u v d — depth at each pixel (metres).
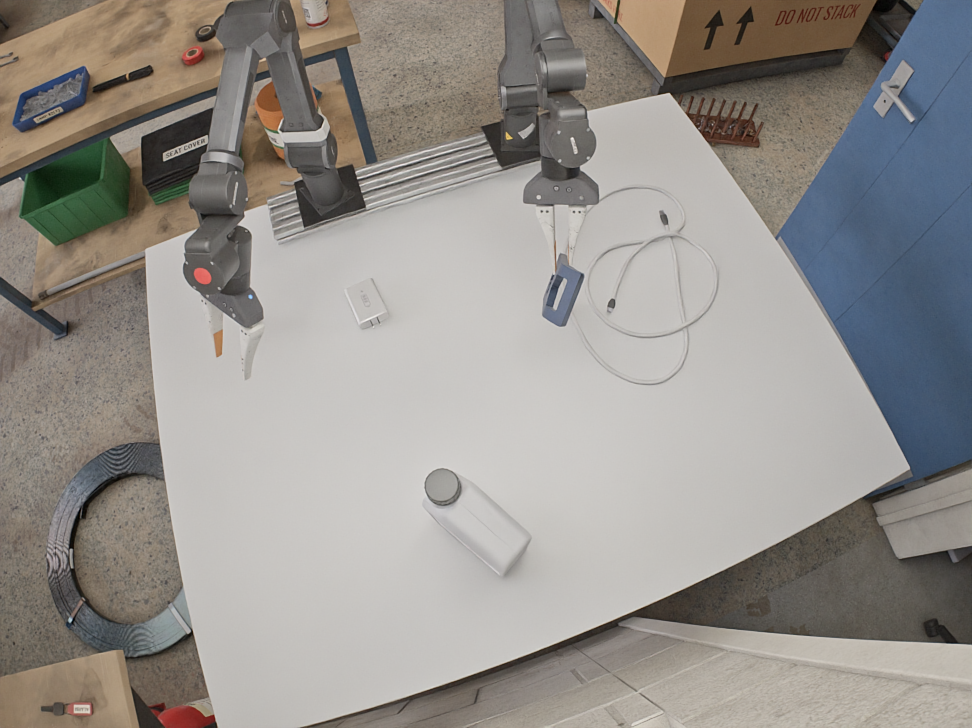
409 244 1.065
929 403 1.336
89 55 1.443
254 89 2.575
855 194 1.403
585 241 1.063
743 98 2.506
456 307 1.007
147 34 1.462
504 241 1.064
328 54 1.473
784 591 1.615
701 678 0.686
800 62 2.554
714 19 2.132
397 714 1.291
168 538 1.700
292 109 0.863
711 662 0.745
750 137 2.367
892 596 1.584
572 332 0.984
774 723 0.432
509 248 1.058
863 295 1.494
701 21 2.123
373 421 0.921
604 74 2.563
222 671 0.755
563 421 0.918
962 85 0.960
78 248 1.927
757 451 0.891
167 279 1.044
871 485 0.860
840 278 1.572
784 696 0.486
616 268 1.037
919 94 1.079
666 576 0.814
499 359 0.965
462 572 0.822
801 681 0.504
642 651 1.045
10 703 0.751
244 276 0.738
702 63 2.356
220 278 0.656
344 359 0.968
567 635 0.782
